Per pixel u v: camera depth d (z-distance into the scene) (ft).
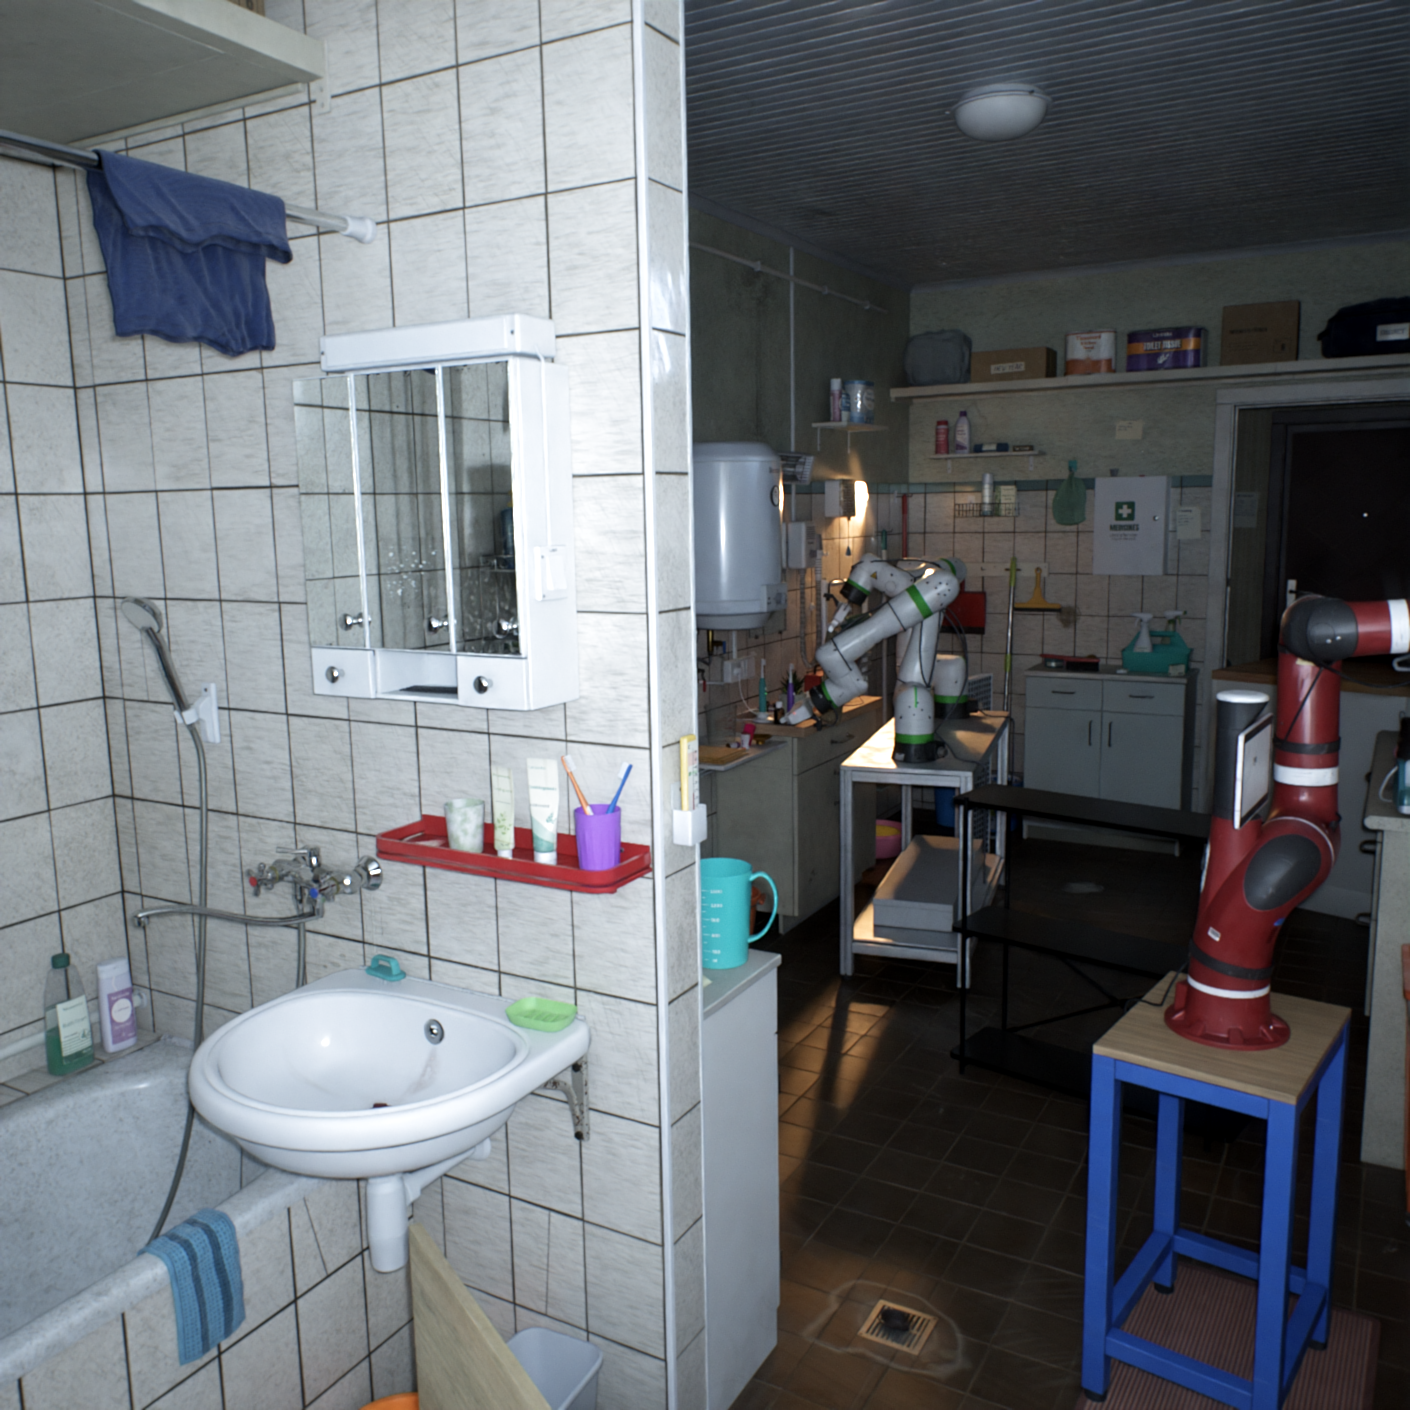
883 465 20.157
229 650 7.601
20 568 7.736
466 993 6.953
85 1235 7.671
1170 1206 8.289
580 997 6.606
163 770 8.090
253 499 7.301
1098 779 19.098
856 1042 12.484
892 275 19.658
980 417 20.423
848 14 9.157
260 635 7.442
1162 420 19.035
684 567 6.250
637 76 5.641
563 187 5.932
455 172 6.234
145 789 8.215
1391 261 17.253
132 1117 7.865
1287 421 23.728
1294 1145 6.514
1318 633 6.703
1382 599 23.471
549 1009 6.651
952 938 13.970
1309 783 7.306
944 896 14.414
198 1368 6.178
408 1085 6.722
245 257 6.022
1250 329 17.526
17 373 7.645
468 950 6.967
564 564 6.074
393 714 6.990
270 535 7.273
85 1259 7.655
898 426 20.629
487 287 6.236
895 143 12.474
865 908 15.177
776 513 13.715
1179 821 10.454
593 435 6.049
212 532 7.520
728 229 15.244
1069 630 20.204
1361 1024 12.664
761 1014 7.497
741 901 7.366
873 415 18.588
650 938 6.320
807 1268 8.796
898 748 13.857
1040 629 20.435
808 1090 11.473
